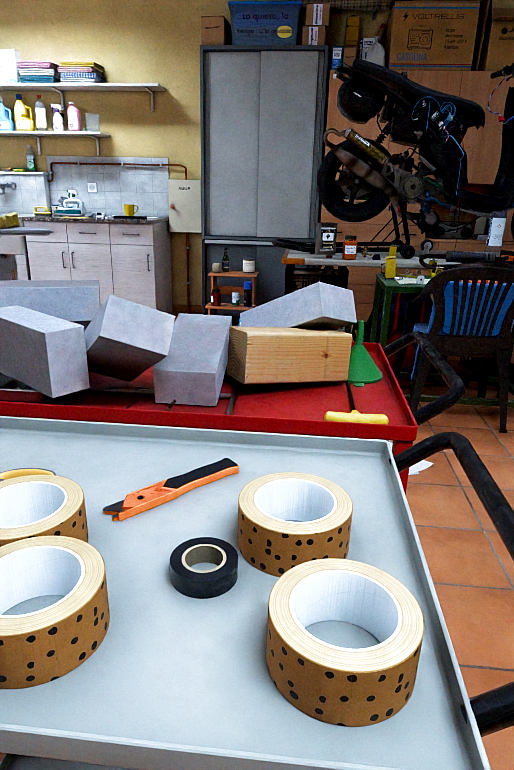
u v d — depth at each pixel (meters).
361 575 0.417
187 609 0.447
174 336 0.934
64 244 4.431
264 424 0.782
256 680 0.383
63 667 0.380
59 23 4.377
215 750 0.313
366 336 3.459
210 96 4.112
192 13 4.261
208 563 0.503
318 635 0.424
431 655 0.407
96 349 0.806
